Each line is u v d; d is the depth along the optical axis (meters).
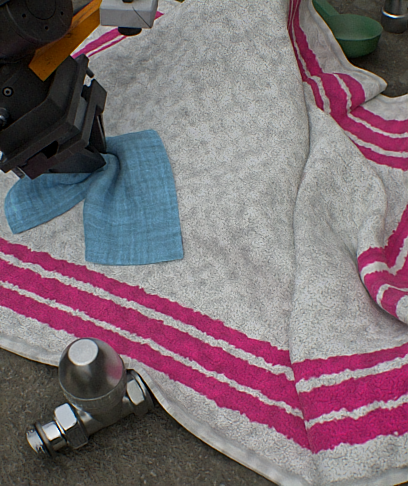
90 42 0.765
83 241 0.580
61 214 0.600
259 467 0.442
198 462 0.452
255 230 0.521
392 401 0.412
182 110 0.604
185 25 0.617
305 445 0.451
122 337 0.516
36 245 0.581
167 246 0.559
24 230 0.593
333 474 0.408
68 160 0.561
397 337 0.454
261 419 0.466
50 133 0.510
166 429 0.470
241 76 0.590
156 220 0.566
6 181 0.635
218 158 0.576
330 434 0.417
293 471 0.439
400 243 0.554
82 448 0.463
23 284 0.554
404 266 0.537
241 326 0.516
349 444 0.411
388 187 0.594
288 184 0.551
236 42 0.594
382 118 0.662
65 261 0.568
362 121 0.661
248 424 0.464
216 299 0.532
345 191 0.550
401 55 0.738
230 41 0.595
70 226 0.591
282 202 0.543
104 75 0.653
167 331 0.518
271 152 0.560
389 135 0.642
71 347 0.415
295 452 0.448
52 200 0.608
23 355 0.510
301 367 0.446
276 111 0.575
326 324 0.464
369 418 0.413
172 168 0.586
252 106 0.583
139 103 0.636
